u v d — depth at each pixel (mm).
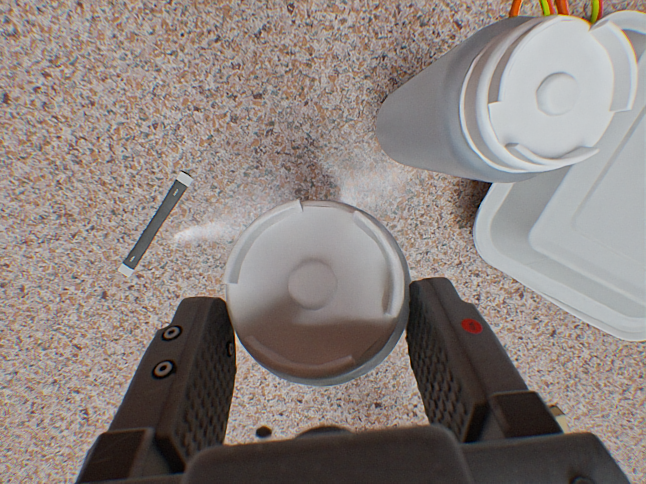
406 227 333
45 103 285
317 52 290
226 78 290
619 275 272
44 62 278
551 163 120
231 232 323
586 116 124
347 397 377
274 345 96
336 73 295
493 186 274
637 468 433
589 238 262
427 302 100
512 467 56
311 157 311
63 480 378
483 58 126
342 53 291
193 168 306
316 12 282
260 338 97
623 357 389
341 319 97
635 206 256
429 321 99
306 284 95
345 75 296
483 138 127
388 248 93
